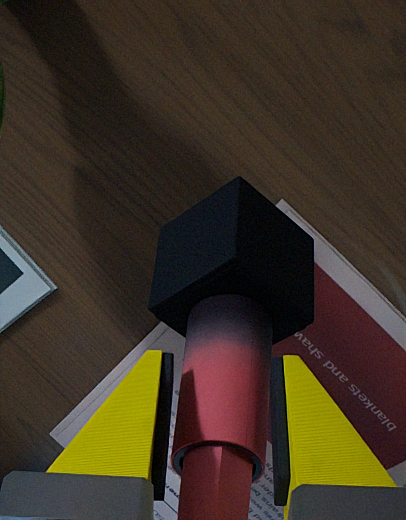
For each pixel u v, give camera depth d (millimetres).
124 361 417
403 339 303
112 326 406
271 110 277
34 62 327
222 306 173
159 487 145
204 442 157
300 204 296
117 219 358
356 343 318
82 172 352
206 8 266
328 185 283
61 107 335
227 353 166
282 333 181
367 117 257
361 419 342
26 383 486
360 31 239
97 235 372
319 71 257
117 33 294
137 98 309
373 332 310
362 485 130
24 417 512
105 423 147
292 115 274
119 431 145
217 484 154
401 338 303
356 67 248
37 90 336
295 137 279
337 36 245
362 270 297
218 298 175
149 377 158
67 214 374
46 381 472
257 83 274
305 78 261
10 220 401
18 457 549
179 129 307
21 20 316
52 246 395
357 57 245
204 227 183
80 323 420
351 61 247
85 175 352
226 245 173
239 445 156
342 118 263
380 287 297
